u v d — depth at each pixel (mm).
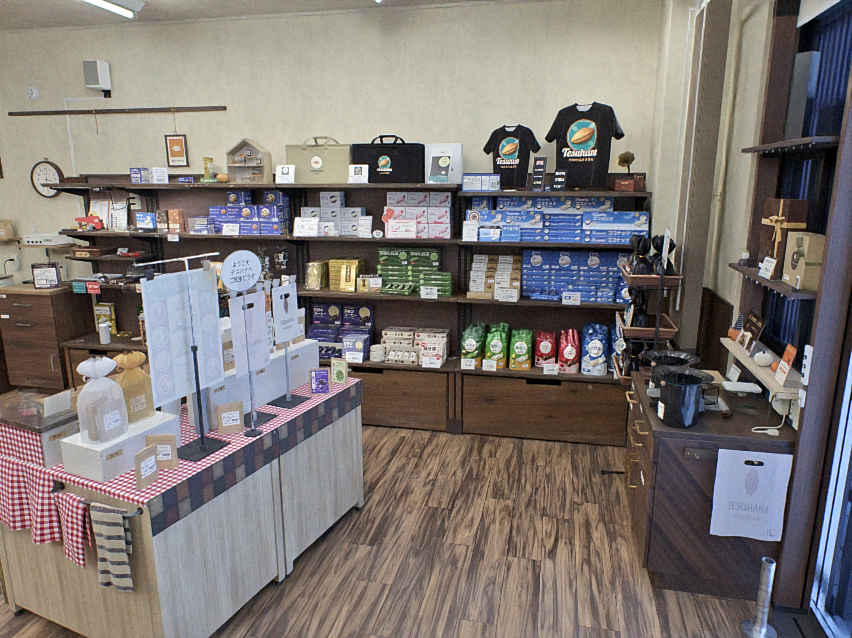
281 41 4064
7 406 2139
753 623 2230
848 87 1931
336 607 2360
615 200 3825
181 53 4228
